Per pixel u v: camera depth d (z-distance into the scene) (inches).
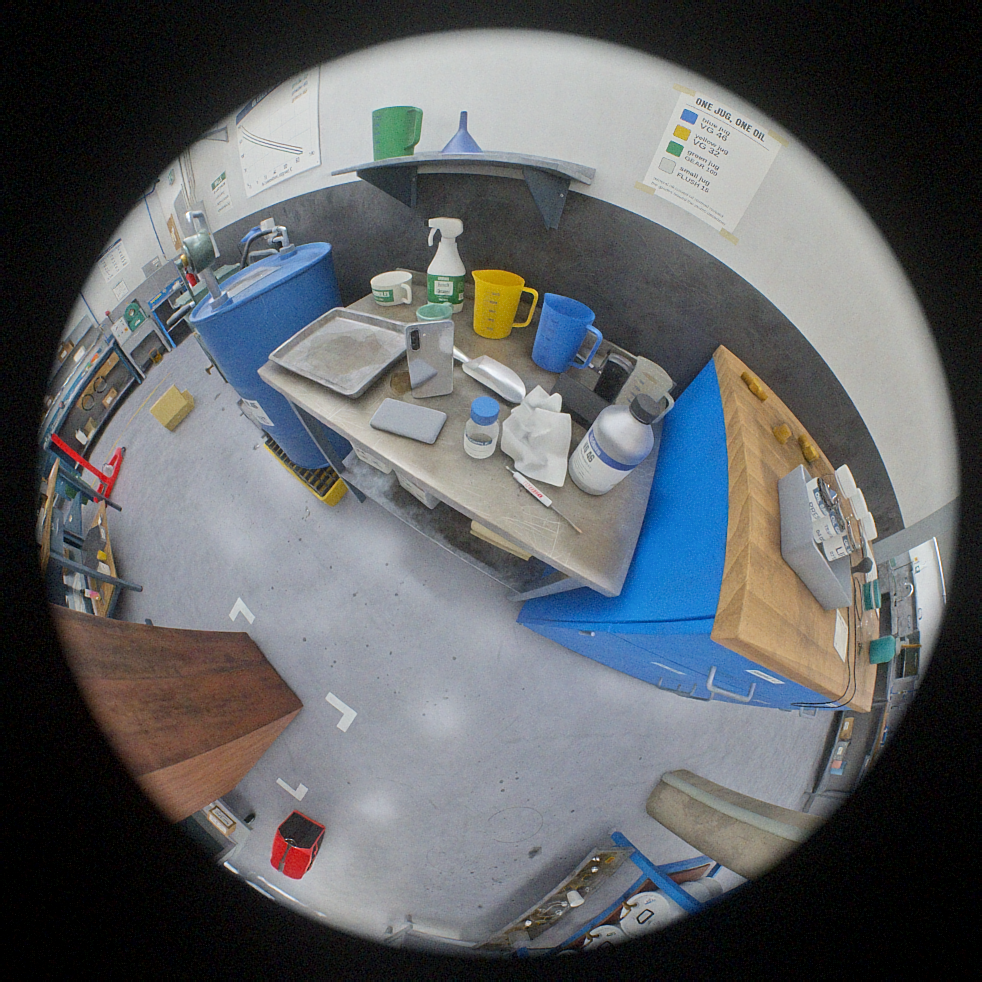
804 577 7.15
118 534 27.86
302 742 27.75
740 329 15.00
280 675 32.98
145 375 55.36
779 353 13.65
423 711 36.19
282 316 20.46
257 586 39.15
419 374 17.00
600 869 13.94
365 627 41.07
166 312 52.90
